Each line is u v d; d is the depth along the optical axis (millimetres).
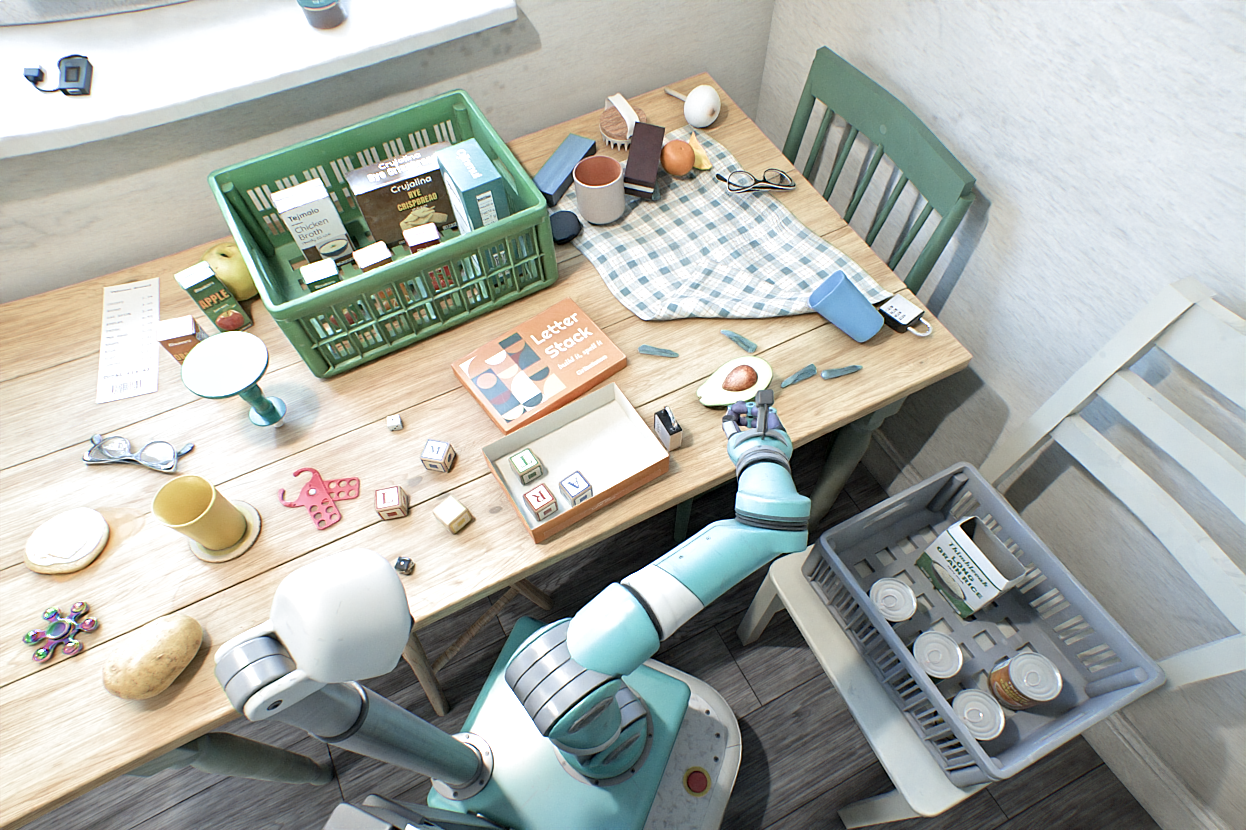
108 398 1108
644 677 1136
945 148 1135
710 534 727
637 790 1062
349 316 1121
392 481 1034
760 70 1560
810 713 1574
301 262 1234
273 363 1136
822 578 1234
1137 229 987
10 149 1034
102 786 1543
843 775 1516
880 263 1208
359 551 530
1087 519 1286
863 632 1190
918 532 1271
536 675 660
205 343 962
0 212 1127
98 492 1035
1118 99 943
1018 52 1032
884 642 1085
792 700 1587
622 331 1154
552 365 1096
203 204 1237
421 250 1084
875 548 1258
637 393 1097
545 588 1716
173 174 1178
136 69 1092
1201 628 1183
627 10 1310
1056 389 1220
